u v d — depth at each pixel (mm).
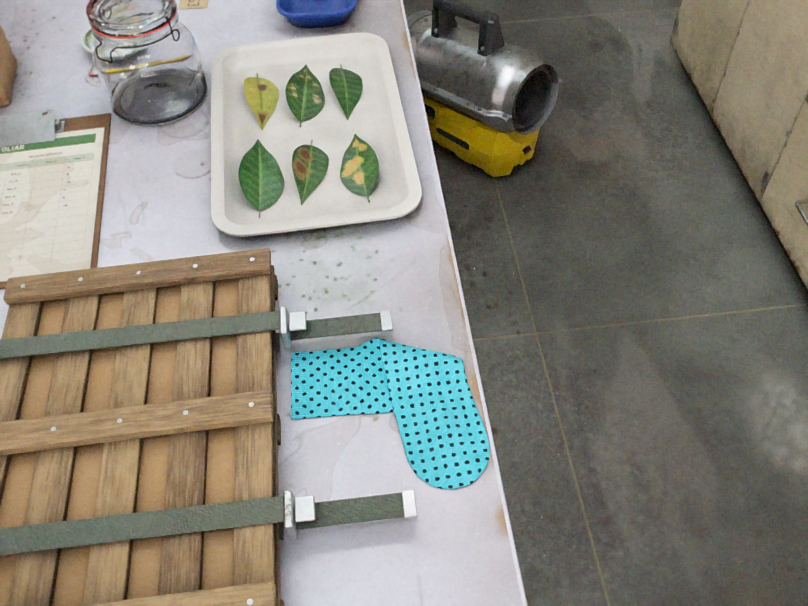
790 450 1814
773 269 2147
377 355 899
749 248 2195
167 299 912
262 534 725
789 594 1615
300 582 745
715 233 2232
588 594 1623
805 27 1878
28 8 1361
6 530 728
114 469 772
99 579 706
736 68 2222
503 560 755
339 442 835
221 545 728
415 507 757
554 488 1768
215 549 726
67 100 1202
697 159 2422
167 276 907
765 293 2097
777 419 1864
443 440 827
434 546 764
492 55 2158
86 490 768
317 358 899
